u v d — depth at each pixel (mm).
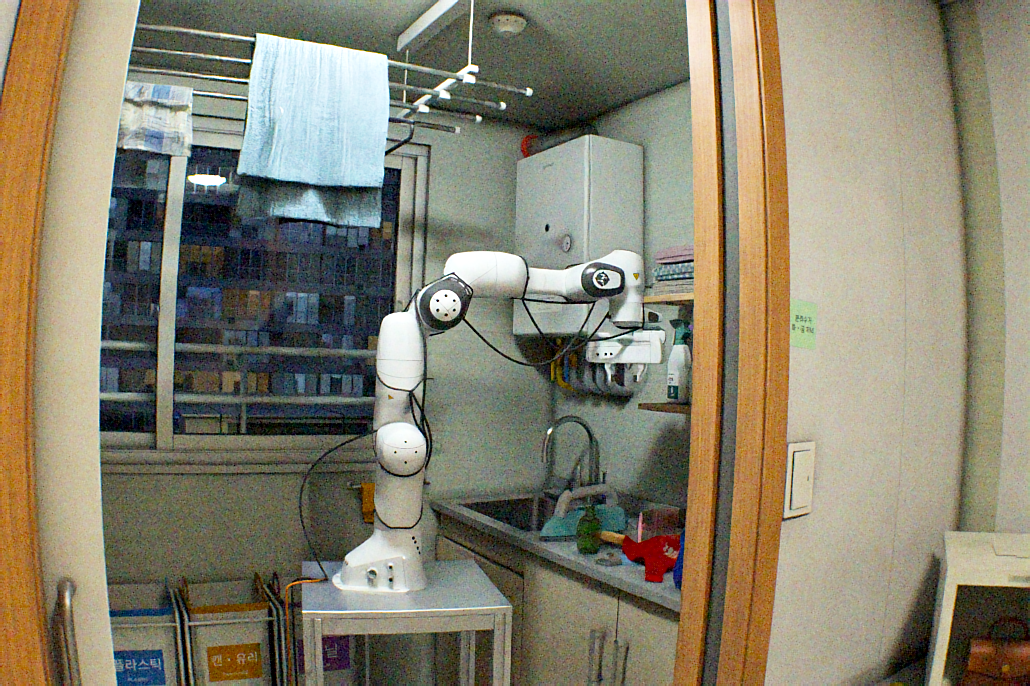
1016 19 1336
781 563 1120
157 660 1887
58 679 641
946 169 1455
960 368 1459
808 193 1169
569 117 2793
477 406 2767
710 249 1203
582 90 2485
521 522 2736
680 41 2018
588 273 1782
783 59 1154
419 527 1670
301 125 1483
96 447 684
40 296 658
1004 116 1388
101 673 667
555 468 2903
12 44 589
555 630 1978
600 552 1968
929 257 1389
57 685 640
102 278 693
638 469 2476
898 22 1386
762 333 1099
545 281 1870
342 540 2486
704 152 1219
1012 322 1381
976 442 1444
